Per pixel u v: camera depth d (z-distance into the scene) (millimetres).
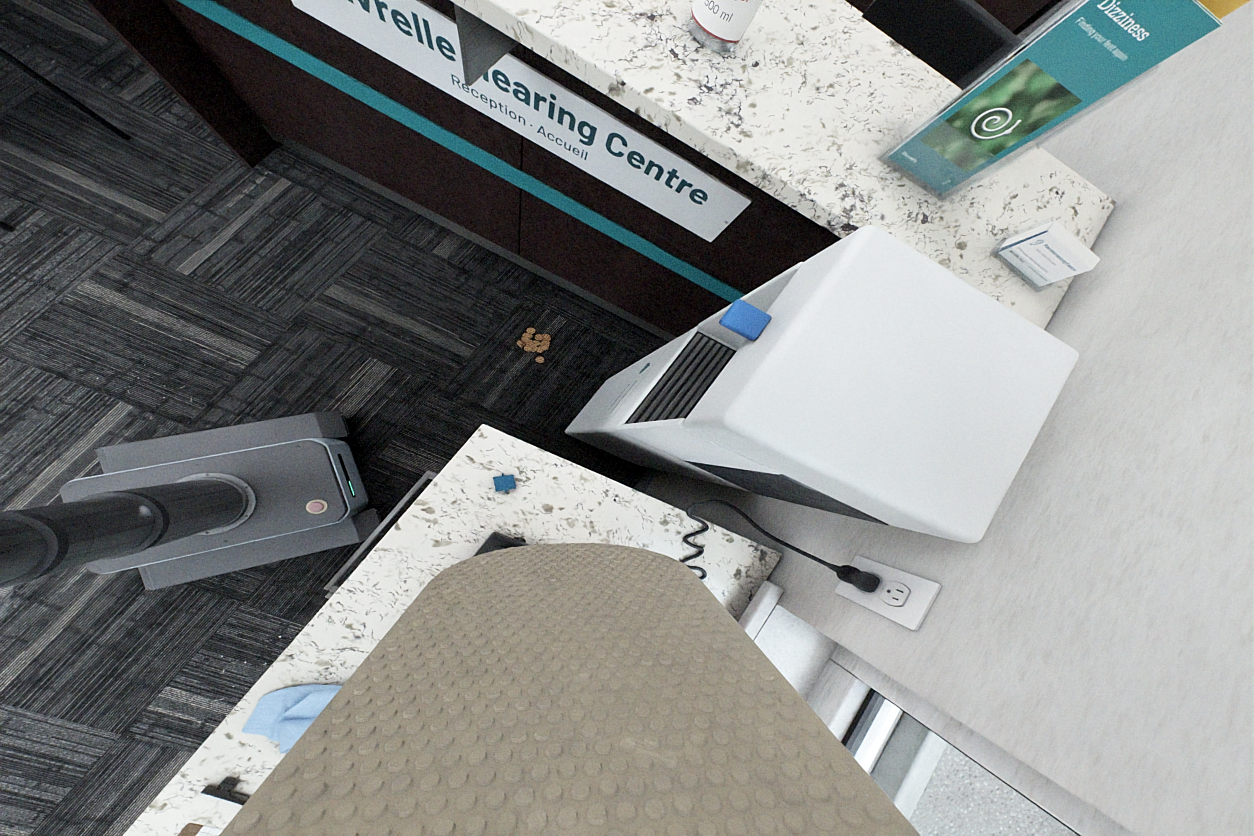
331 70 871
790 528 715
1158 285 492
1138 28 354
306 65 890
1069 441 454
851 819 60
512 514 591
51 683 1125
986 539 453
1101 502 395
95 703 1142
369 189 1391
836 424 369
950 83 563
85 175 1223
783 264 871
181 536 869
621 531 623
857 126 523
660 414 734
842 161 514
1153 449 390
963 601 431
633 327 1559
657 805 62
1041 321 568
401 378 1371
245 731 504
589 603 132
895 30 625
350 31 747
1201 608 305
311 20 768
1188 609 309
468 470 583
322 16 741
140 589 1181
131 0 857
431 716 82
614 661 100
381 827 59
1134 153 667
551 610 126
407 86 830
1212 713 272
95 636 1152
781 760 72
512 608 129
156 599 1188
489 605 129
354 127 1052
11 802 1090
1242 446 345
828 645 638
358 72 850
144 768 1155
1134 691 303
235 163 1310
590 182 877
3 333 1156
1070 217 595
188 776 490
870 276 388
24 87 1206
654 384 738
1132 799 274
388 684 90
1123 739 293
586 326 1520
